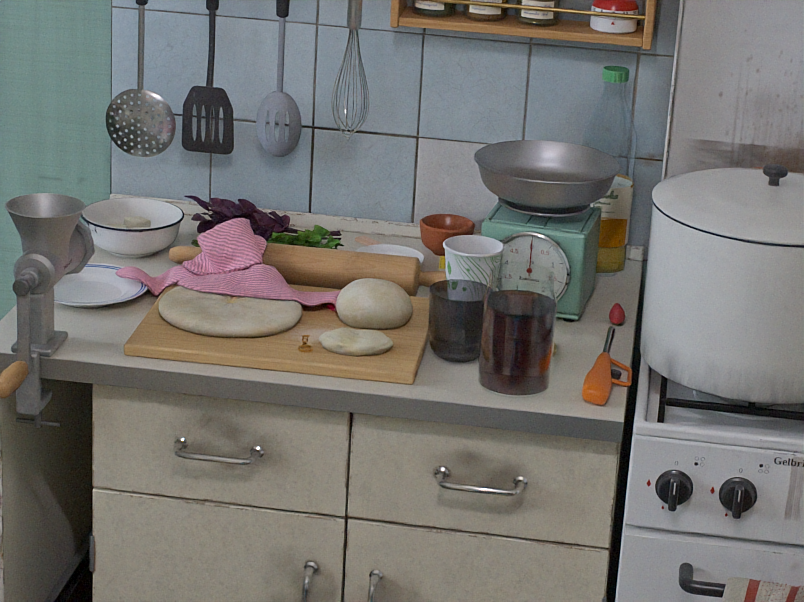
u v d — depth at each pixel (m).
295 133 2.850
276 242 2.799
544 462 2.407
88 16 2.907
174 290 2.580
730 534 2.370
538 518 2.433
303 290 2.655
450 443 2.417
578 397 2.405
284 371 2.428
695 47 2.762
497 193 2.602
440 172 2.895
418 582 2.488
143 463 2.490
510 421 2.365
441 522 2.455
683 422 2.389
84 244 2.506
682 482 2.339
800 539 2.359
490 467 2.420
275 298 2.559
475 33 2.818
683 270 2.320
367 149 2.900
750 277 2.272
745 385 2.317
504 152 2.711
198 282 2.588
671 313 2.350
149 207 2.861
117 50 2.907
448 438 2.415
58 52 2.932
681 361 2.352
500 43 2.817
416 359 2.448
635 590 2.407
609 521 2.420
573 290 2.619
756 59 2.755
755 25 2.741
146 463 2.489
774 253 2.256
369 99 2.874
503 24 2.741
